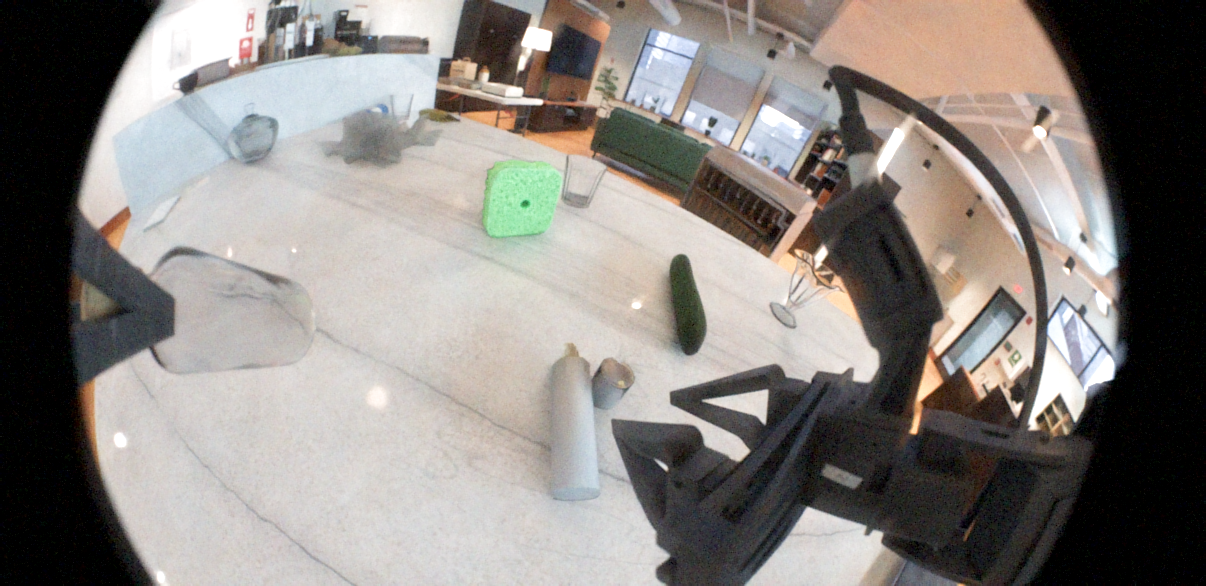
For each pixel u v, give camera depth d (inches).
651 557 6.54
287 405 5.91
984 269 98.13
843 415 2.87
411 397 8.09
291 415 5.80
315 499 4.61
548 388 10.05
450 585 4.62
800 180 203.27
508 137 31.05
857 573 5.94
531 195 14.82
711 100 207.60
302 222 11.54
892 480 2.15
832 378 5.32
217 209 9.17
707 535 2.42
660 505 4.35
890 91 2.05
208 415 3.83
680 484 3.67
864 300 2.45
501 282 13.21
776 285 22.89
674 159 127.76
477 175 20.96
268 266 8.82
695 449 3.98
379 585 3.85
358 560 4.08
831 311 23.71
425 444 7.22
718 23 164.71
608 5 189.62
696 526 2.59
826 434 3.07
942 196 133.25
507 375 9.91
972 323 102.42
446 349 9.82
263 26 37.64
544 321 12.29
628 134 130.88
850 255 2.53
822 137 175.69
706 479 3.34
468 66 94.78
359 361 8.16
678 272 16.45
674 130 122.59
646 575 6.08
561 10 122.07
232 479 3.31
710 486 3.19
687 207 78.05
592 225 19.87
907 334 2.07
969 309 108.63
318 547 3.73
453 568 5.00
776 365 6.04
